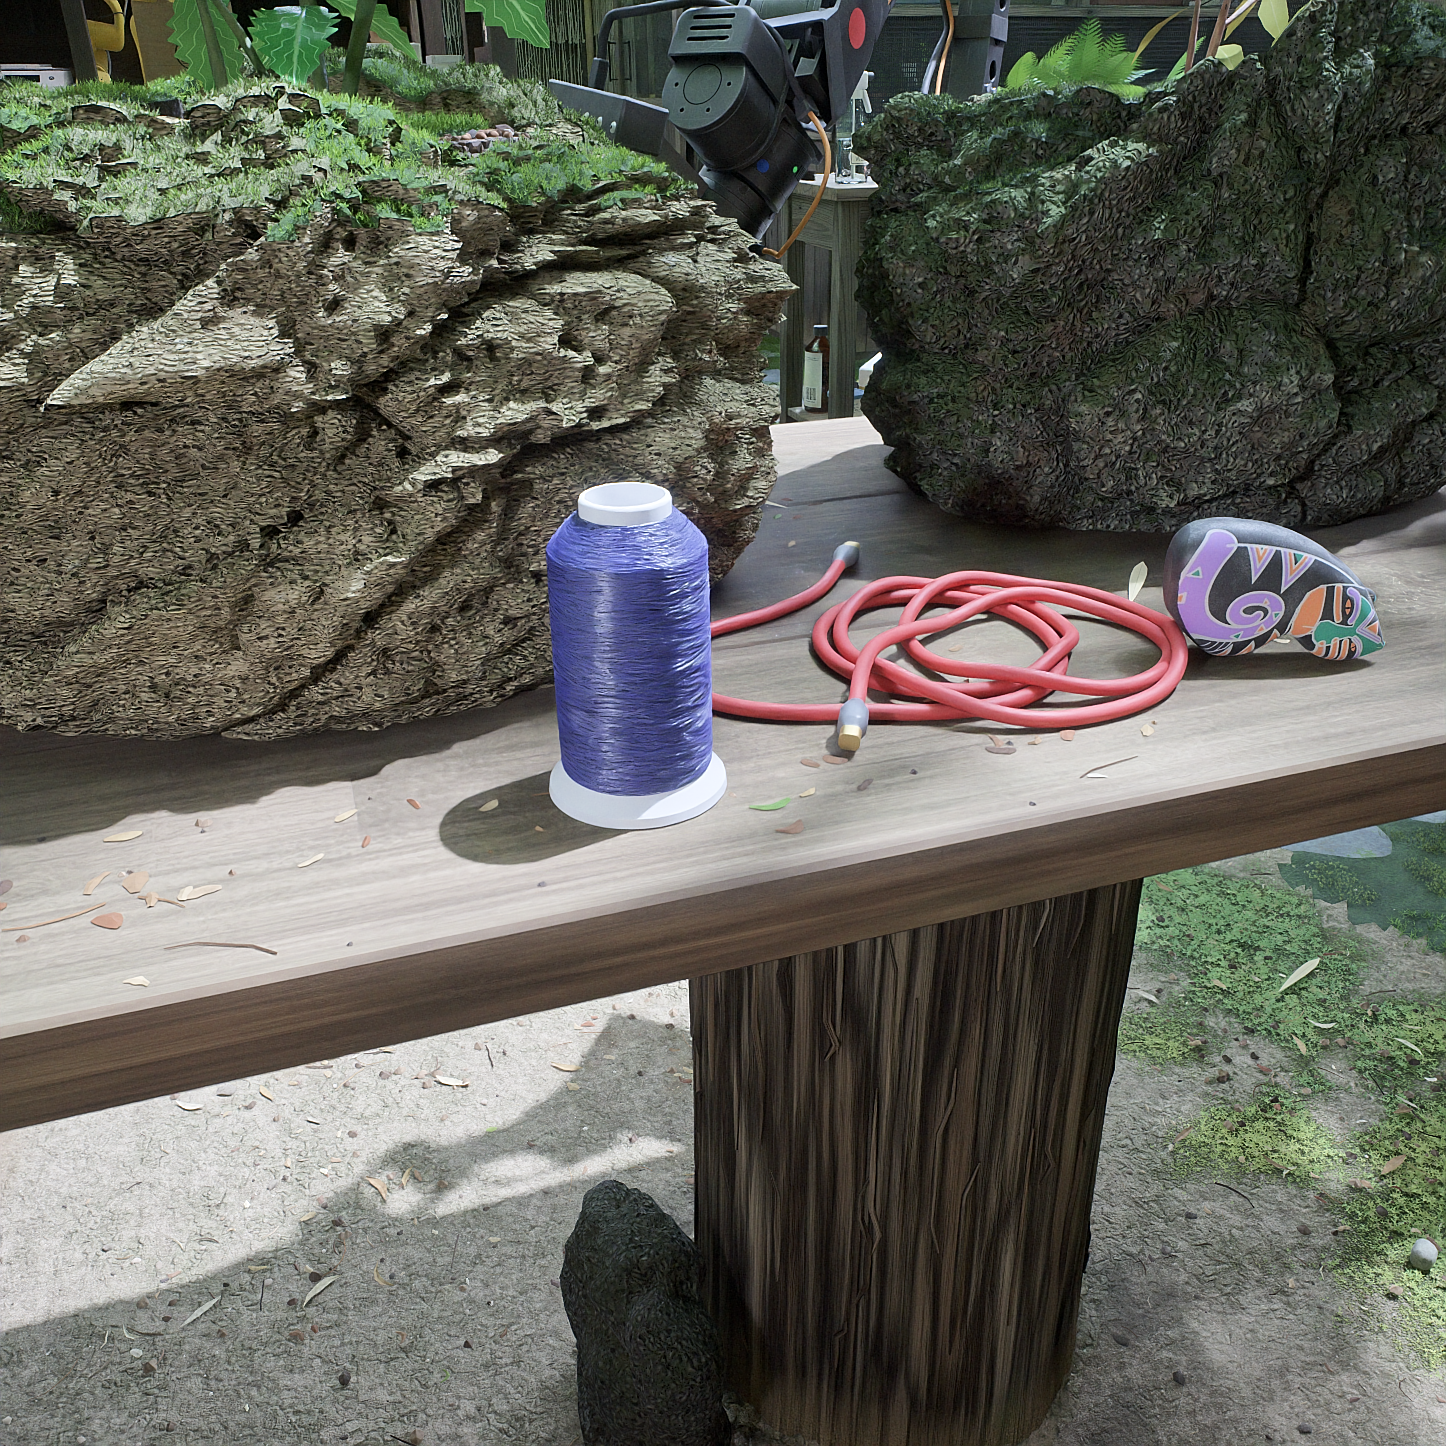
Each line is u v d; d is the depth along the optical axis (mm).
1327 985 1460
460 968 426
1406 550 750
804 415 3040
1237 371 711
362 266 465
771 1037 811
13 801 505
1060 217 668
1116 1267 1119
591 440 554
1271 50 659
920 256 741
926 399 775
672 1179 1213
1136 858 509
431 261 463
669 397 578
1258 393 707
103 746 547
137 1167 1235
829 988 763
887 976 749
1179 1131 1264
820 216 2765
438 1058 1368
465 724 561
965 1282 860
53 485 482
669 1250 894
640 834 477
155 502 495
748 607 683
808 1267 885
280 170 466
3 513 493
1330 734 543
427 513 500
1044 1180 834
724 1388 1008
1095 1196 1189
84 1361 1048
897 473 854
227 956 413
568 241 519
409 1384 1026
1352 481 779
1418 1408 997
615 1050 1376
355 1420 999
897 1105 791
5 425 473
